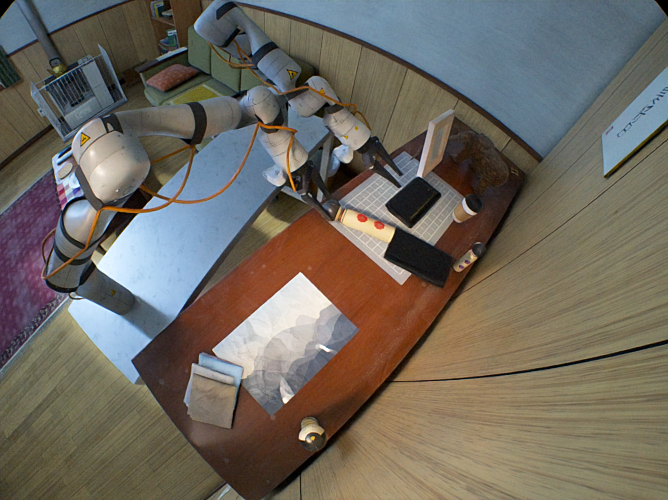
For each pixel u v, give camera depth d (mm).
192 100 1702
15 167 1764
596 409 110
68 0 1234
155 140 2080
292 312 652
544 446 128
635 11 324
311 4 1160
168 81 1706
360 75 1374
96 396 1182
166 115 315
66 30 1437
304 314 654
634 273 147
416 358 610
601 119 449
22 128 1712
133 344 657
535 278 351
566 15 487
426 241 787
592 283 204
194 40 1703
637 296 132
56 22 1298
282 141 533
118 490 961
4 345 1099
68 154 1371
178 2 1511
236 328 616
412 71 1140
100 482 949
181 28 1758
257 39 452
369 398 651
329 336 640
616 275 171
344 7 1067
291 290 674
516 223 701
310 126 1114
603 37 446
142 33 2175
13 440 862
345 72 1426
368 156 653
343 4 1054
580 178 405
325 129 1116
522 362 237
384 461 305
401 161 917
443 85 1075
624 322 132
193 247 812
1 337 1113
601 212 260
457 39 858
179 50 1836
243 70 1560
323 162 1351
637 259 151
